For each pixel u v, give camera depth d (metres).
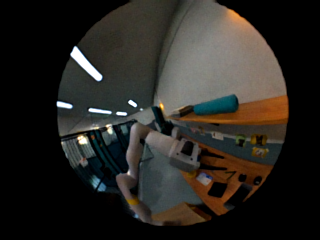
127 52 0.575
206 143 0.740
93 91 0.702
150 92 2.776
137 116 6.463
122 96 1.809
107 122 2.641
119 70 0.816
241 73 0.190
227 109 0.245
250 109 0.149
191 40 0.339
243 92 0.224
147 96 3.125
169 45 0.599
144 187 0.785
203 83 0.491
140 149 0.228
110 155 0.798
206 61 0.362
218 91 0.394
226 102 0.242
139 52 0.698
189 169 0.127
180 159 0.138
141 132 0.232
